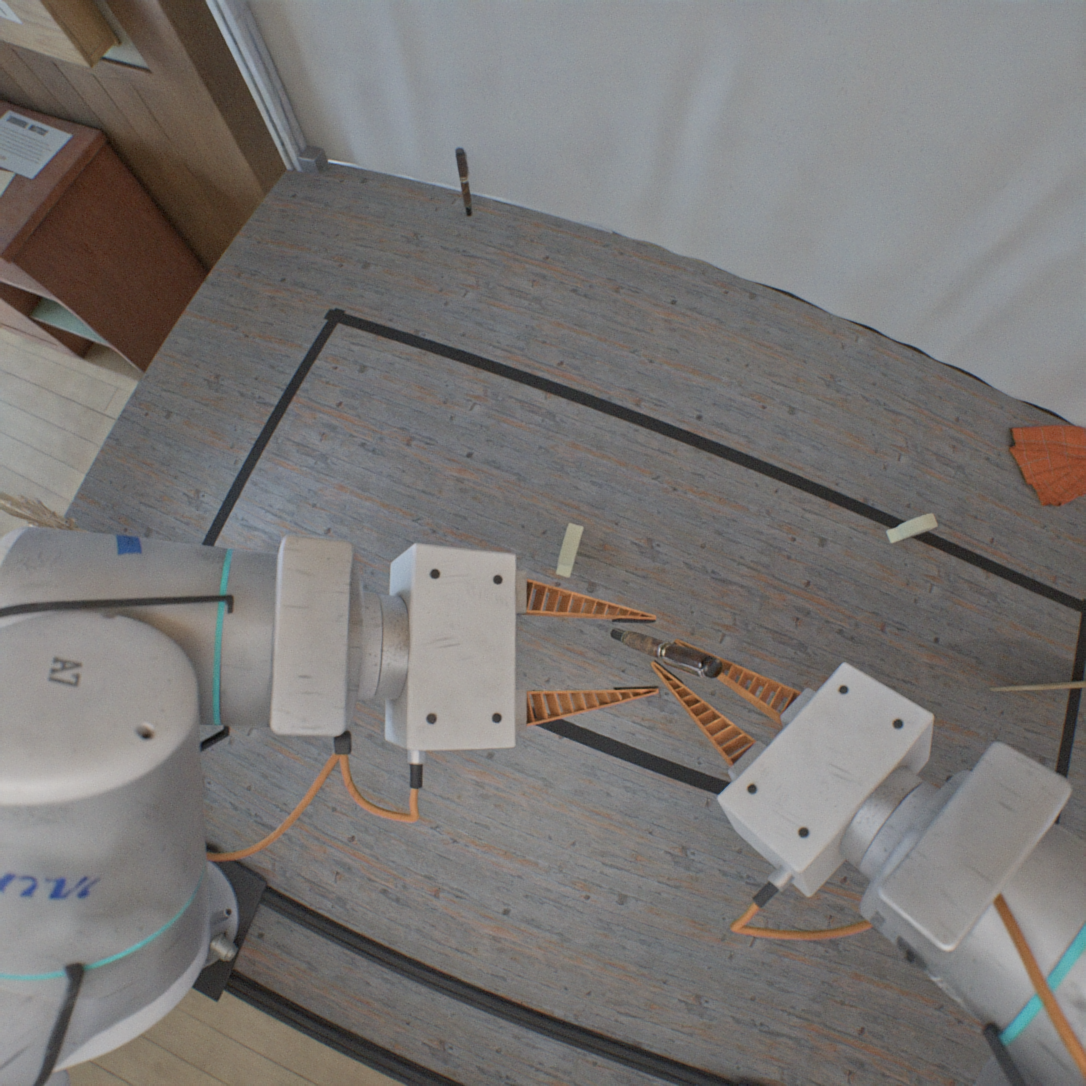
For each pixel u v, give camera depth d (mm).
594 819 713
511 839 708
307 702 258
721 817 710
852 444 838
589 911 682
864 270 785
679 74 627
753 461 832
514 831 710
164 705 193
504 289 911
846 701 320
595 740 738
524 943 672
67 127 1163
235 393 873
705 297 905
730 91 620
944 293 752
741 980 652
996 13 457
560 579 792
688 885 688
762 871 689
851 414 851
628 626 775
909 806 260
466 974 661
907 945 229
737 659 762
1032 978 177
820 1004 640
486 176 923
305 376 877
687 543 802
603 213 914
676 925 675
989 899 194
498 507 819
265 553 307
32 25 852
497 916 682
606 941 671
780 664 759
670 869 694
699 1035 635
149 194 1369
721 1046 630
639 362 874
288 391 871
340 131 922
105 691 185
